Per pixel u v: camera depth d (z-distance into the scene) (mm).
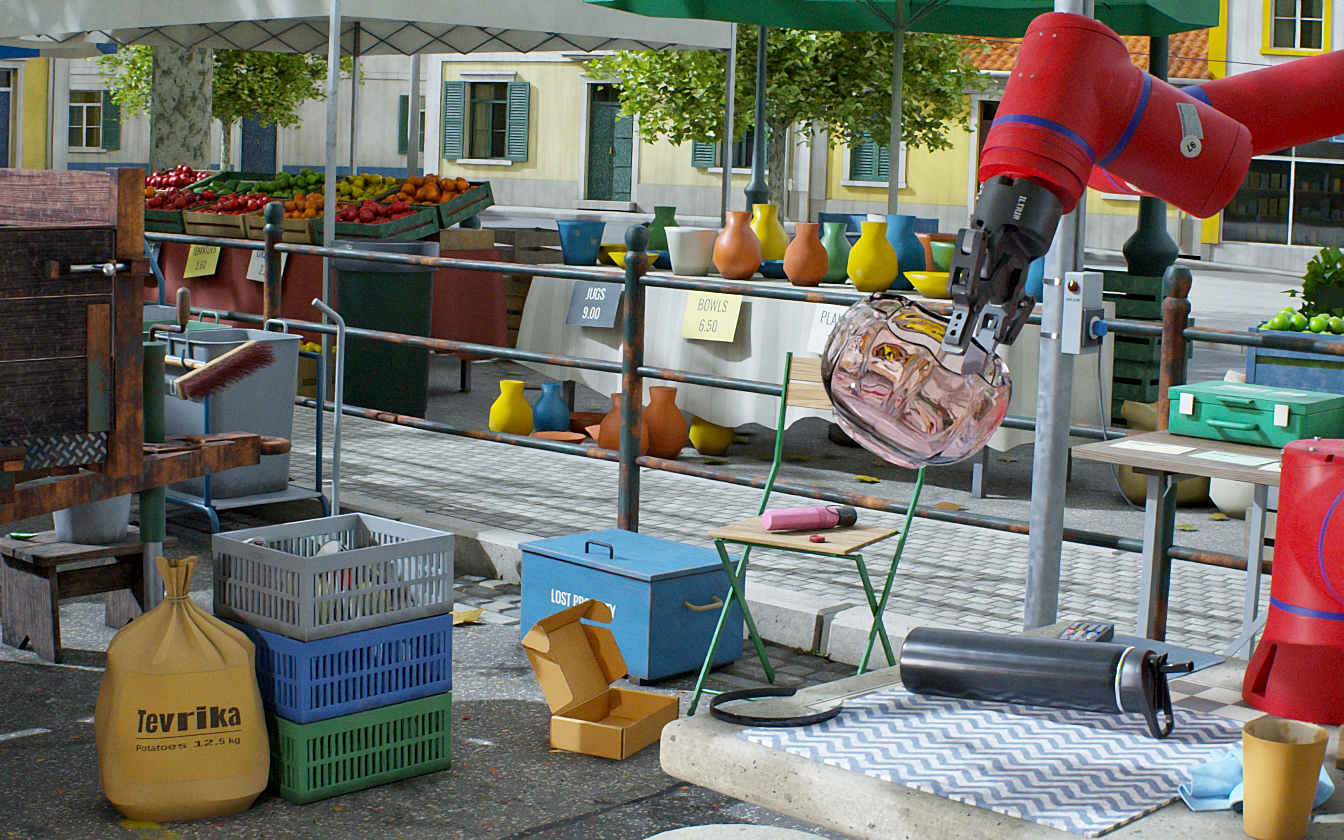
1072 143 1734
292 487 6389
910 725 1975
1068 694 1962
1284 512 2057
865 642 5100
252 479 6209
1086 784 1789
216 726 3703
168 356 6094
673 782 4097
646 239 5619
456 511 6438
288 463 6323
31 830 3581
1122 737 1942
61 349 3252
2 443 3211
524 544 5101
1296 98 1910
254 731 3752
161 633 3689
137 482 4120
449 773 4096
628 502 5699
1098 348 4348
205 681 3689
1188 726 1982
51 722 4280
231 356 5855
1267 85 1914
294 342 6260
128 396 3367
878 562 5852
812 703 2063
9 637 4903
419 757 4057
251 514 6839
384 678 3967
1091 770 1832
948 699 2075
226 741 3717
